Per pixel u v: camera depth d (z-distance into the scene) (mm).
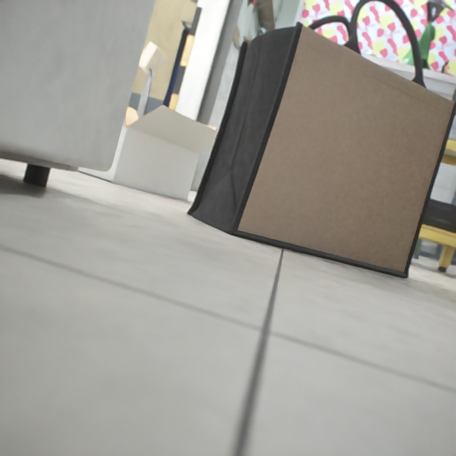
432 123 935
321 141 835
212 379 174
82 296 227
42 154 518
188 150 1600
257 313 297
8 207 421
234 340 228
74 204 587
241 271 445
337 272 699
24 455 103
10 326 168
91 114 598
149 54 3003
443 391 245
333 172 860
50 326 179
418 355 311
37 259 271
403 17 916
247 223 813
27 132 476
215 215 872
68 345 167
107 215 574
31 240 316
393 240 955
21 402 123
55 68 491
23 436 109
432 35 2176
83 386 141
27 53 440
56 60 489
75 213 509
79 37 519
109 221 525
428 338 382
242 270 453
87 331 185
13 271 235
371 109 862
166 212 883
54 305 203
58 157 552
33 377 138
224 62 3317
